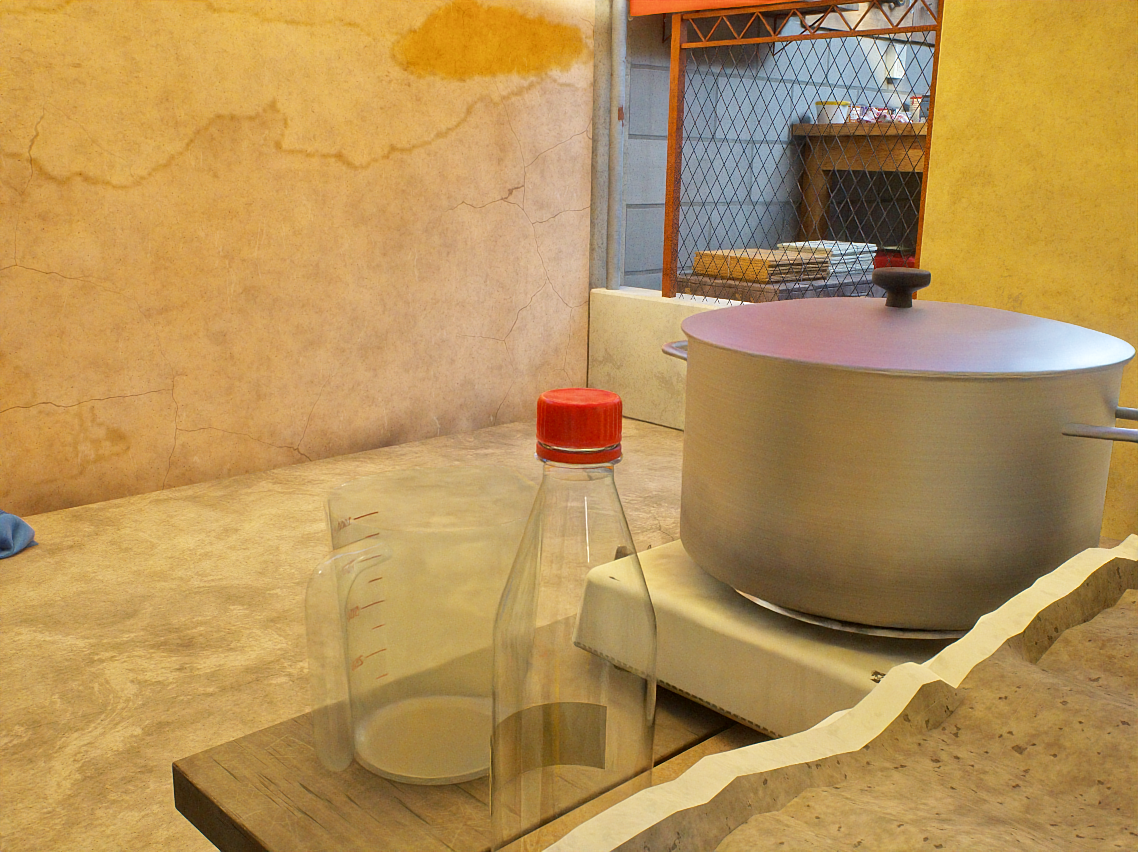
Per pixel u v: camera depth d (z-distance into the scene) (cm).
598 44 310.8
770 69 365.0
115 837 121.9
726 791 28.8
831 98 391.2
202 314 245.1
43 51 213.0
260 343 256.1
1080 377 56.6
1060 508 58.4
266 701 152.7
